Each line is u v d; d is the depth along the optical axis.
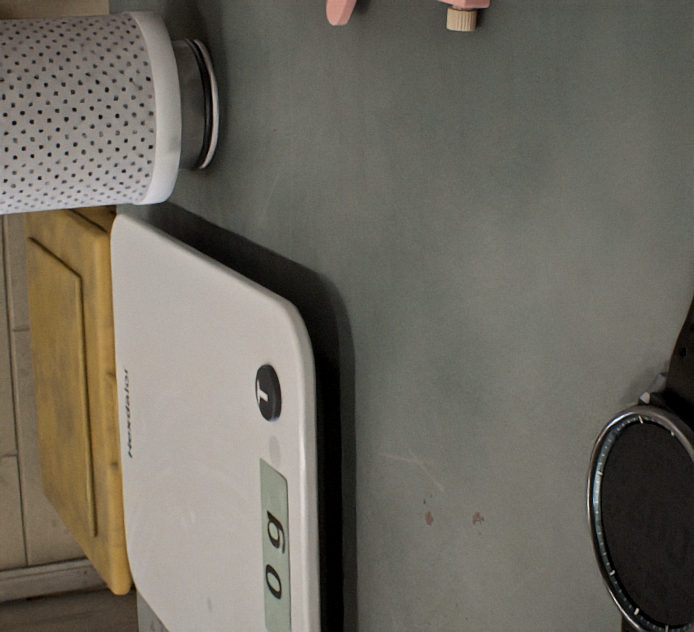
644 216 0.313
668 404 0.297
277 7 0.492
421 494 0.429
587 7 0.324
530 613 0.376
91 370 1.980
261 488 0.499
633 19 0.309
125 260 0.630
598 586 0.345
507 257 0.369
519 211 0.361
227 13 0.537
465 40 0.377
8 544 2.458
